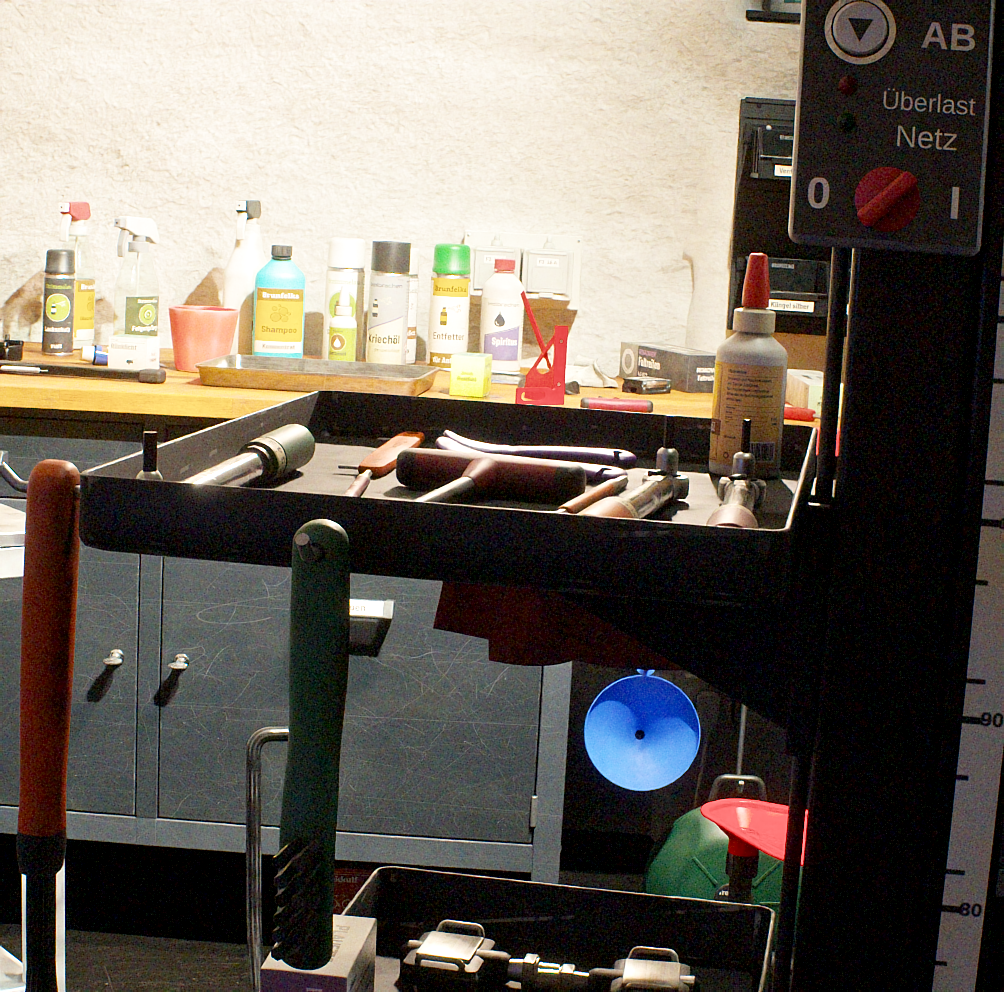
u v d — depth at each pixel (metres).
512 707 2.862
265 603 2.853
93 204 3.497
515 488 1.090
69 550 0.975
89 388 2.799
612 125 3.387
